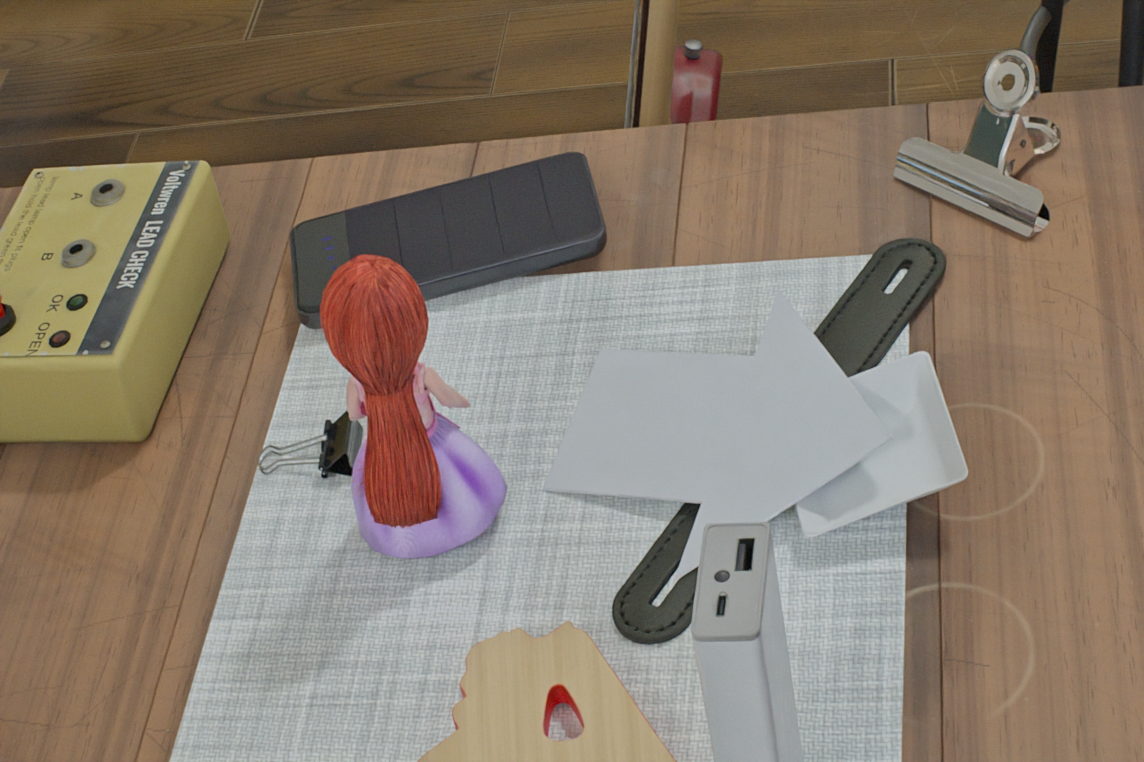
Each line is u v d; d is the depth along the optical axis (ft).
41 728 2.668
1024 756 2.368
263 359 3.106
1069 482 2.648
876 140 3.209
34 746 2.648
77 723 2.663
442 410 2.944
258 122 8.236
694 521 2.693
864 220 3.081
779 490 2.657
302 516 2.845
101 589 2.827
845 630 2.537
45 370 2.950
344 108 8.193
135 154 8.241
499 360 2.996
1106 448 2.677
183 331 3.122
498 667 2.550
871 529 2.644
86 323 2.983
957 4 7.952
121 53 8.797
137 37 8.864
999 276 2.943
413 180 3.349
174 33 8.829
